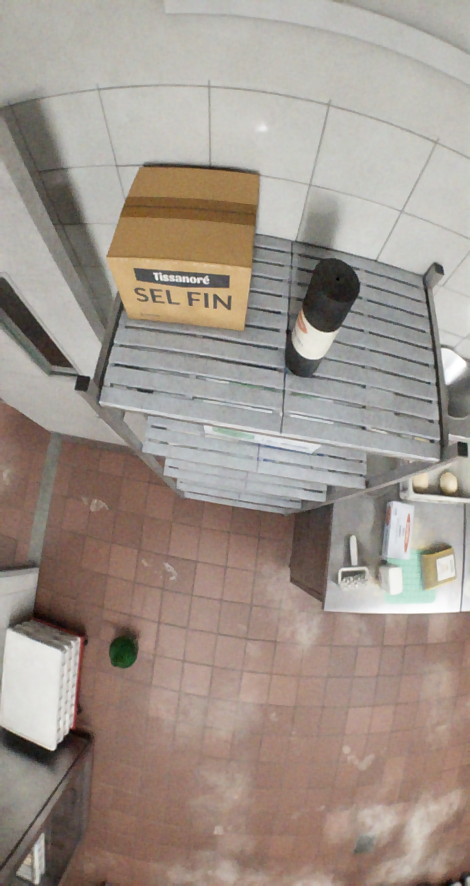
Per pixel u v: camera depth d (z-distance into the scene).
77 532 2.114
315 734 1.775
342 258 0.665
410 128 0.389
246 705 1.839
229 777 1.686
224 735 1.776
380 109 0.379
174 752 1.732
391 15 0.251
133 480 2.219
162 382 0.578
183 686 1.867
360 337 0.612
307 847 1.500
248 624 1.989
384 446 0.556
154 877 1.400
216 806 1.617
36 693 1.435
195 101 0.428
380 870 1.384
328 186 0.537
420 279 0.662
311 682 1.881
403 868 1.367
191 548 2.112
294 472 0.904
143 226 0.476
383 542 1.299
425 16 0.235
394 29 0.258
